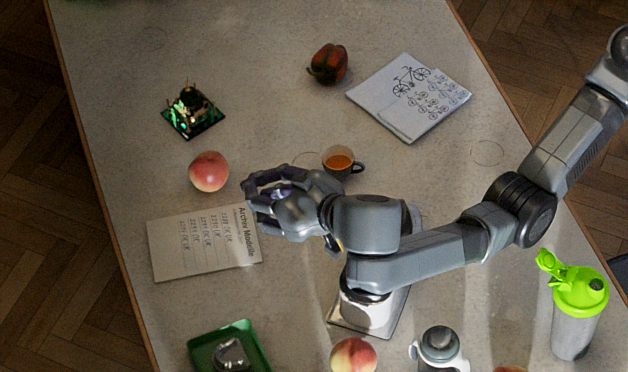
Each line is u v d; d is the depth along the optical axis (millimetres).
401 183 2480
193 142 2493
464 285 2352
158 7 2710
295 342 2246
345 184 2466
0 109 3593
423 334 2138
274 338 2246
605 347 2301
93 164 2440
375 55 2677
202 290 2291
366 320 2249
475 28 3954
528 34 3959
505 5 4028
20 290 3232
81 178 3470
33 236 3338
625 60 2149
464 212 2025
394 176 2488
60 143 3537
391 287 1768
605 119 2139
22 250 3307
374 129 2555
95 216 3398
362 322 2256
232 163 2471
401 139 2540
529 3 4043
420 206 2451
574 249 2424
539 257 2108
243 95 2578
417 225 2413
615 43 2159
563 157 2115
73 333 3173
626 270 3138
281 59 2647
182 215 2378
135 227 2359
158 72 2596
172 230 2356
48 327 3175
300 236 1801
